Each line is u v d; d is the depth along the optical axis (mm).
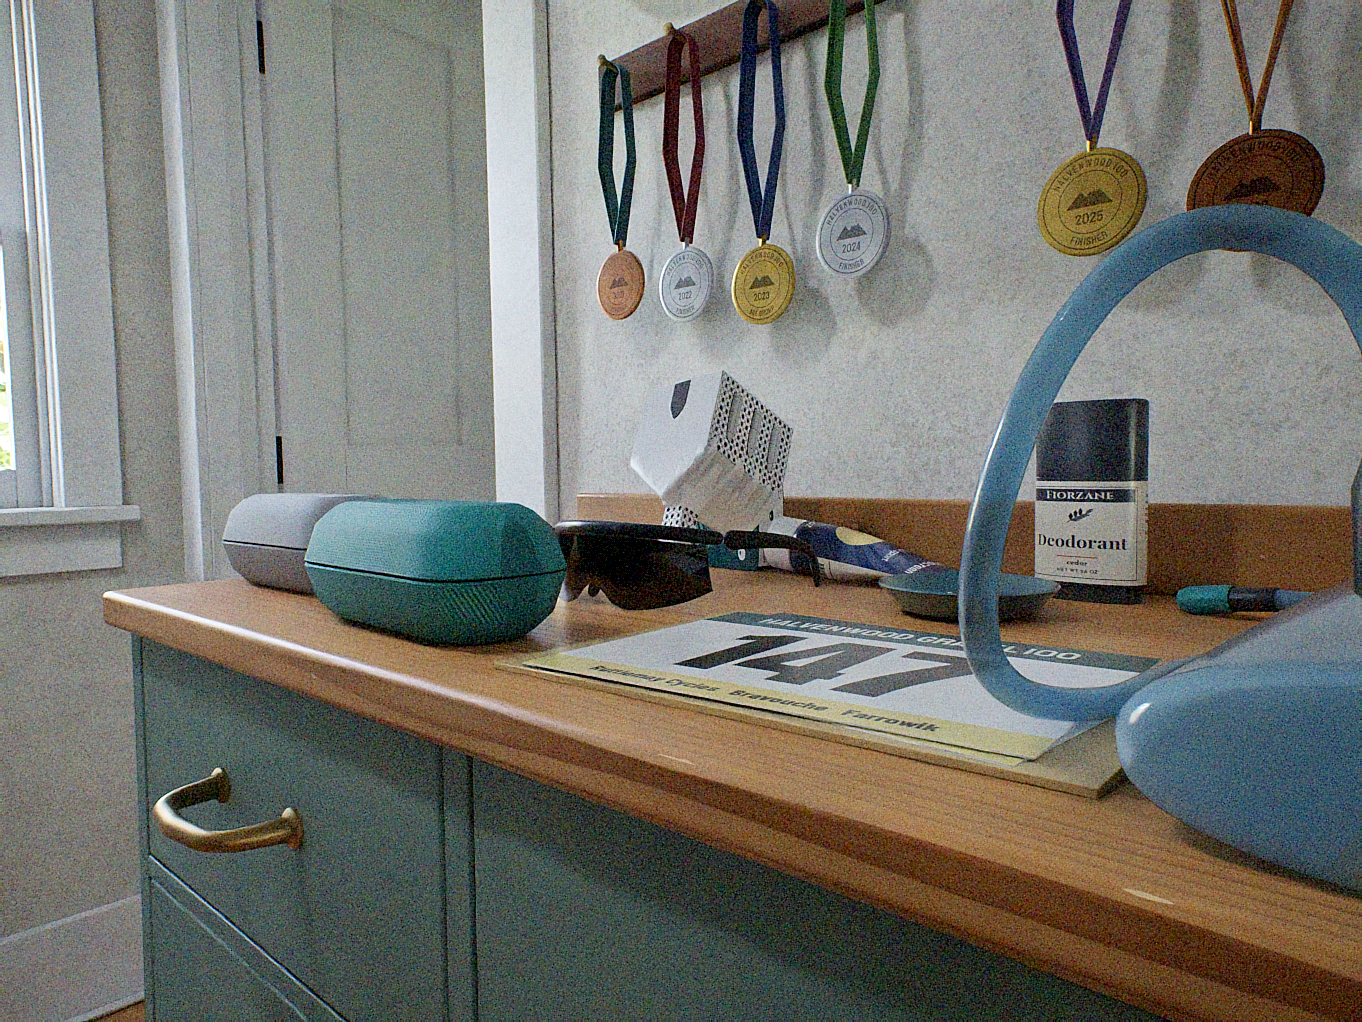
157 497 1755
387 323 1885
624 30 886
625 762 277
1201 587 483
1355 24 502
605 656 377
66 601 1656
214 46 1668
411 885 398
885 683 325
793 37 746
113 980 1713
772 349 782
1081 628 451
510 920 348
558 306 975
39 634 1629
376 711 383
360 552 455
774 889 258
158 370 1751
